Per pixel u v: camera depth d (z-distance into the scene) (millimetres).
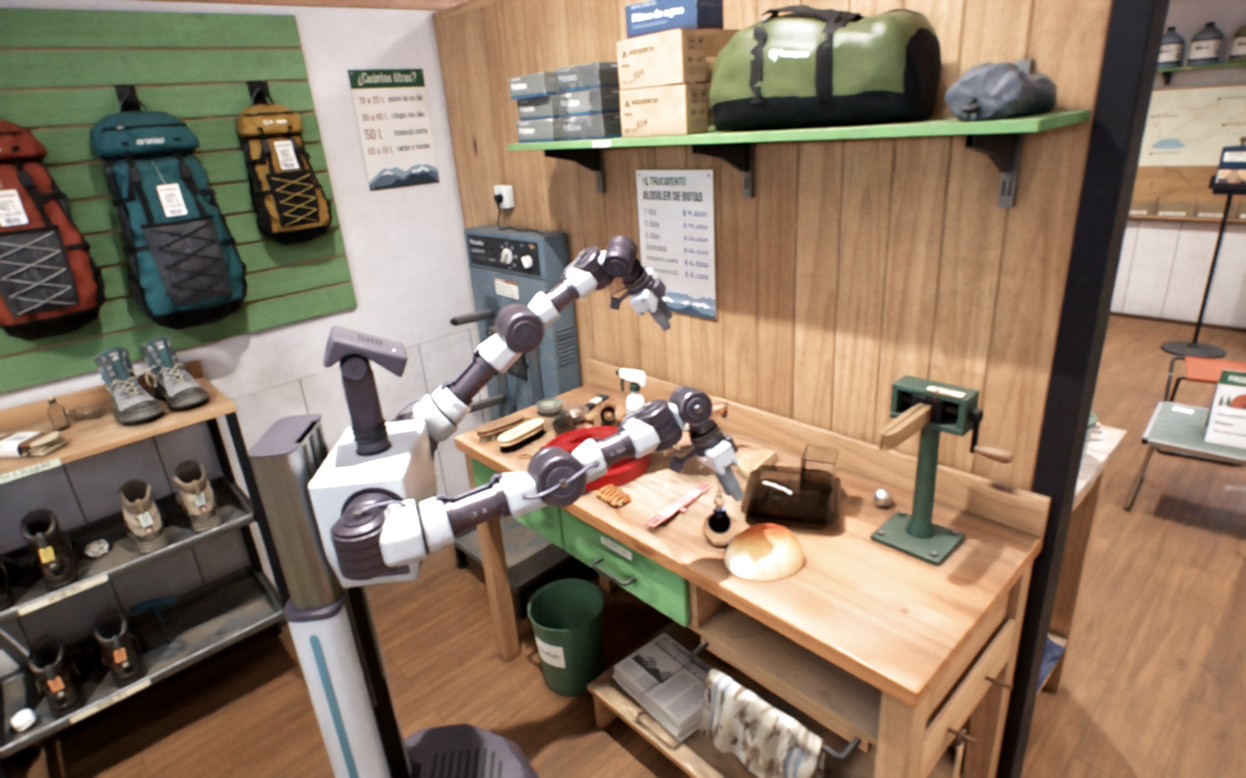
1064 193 1267
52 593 1862
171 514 2270
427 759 1810
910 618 1272
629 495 1727
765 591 1374
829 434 1796
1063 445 1397
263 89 2198
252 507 2280
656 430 1308
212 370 2377
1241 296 4842
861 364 1687
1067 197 1265
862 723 1292
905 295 1552
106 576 1938
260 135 2212
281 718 2305
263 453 1248
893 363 1623
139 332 2192
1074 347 1329
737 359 1983
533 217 2519
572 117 1819
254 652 2615
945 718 1298
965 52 1319
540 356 2546
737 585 1398
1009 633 1497
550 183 2386
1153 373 4345
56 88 1942
